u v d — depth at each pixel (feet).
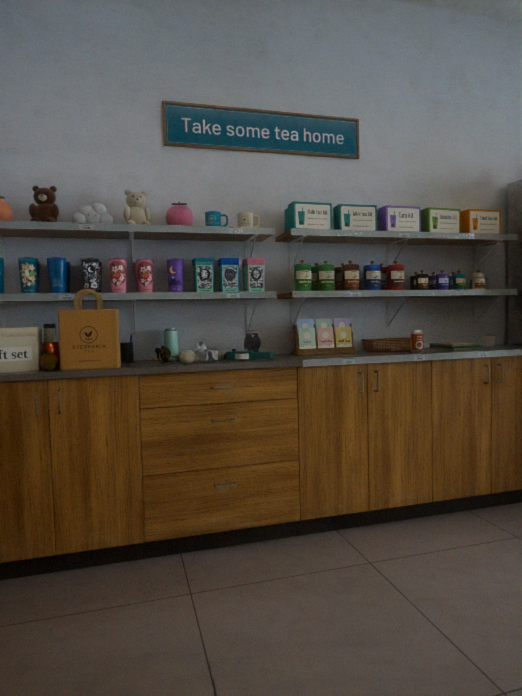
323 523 8.218
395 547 7.613
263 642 5.445
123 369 6.983
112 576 6.956
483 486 8.832
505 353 8.719
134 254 8.387
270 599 6.281
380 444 8.234
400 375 8.275
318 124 9.135
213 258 8.753
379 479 8.259
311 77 9.085
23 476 6.772
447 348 9.062
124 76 8.212
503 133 10.261
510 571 6.815
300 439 7.844
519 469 9.028
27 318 7.985
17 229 7.269
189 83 8.501
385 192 9.597
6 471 6.711
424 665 5.021
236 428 7.553
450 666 4.997
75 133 8.050
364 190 9.475
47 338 7.665
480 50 10.021
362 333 9.604
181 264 7.896
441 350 9.011
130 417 7.120
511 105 10.282
